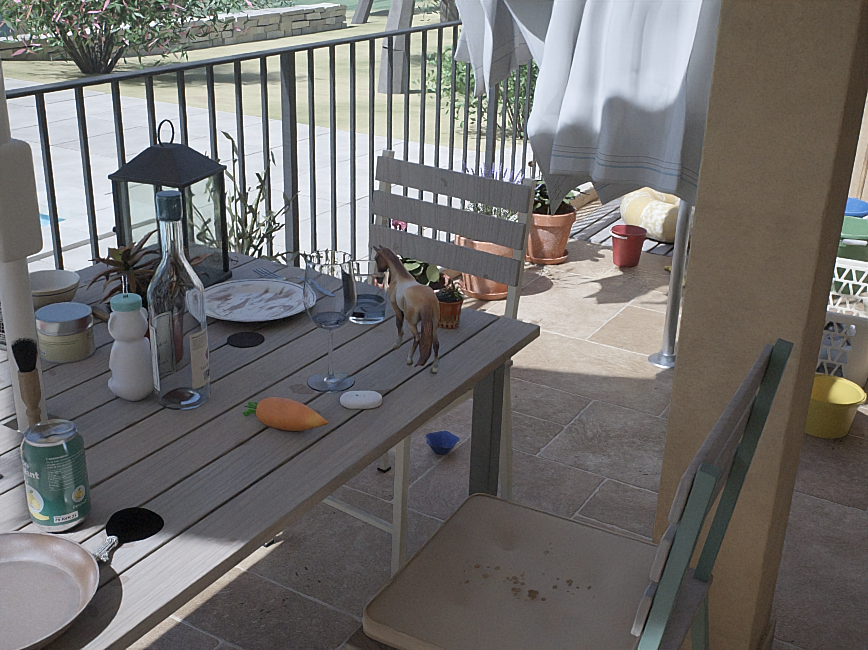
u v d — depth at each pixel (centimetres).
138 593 103.9
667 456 180.1
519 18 260.9
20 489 121.4
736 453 145.9
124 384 141.0
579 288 405.2
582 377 328.3
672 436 178.3
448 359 159.3
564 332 362.8
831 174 151.2
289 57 295.3
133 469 126.3
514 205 218.7
